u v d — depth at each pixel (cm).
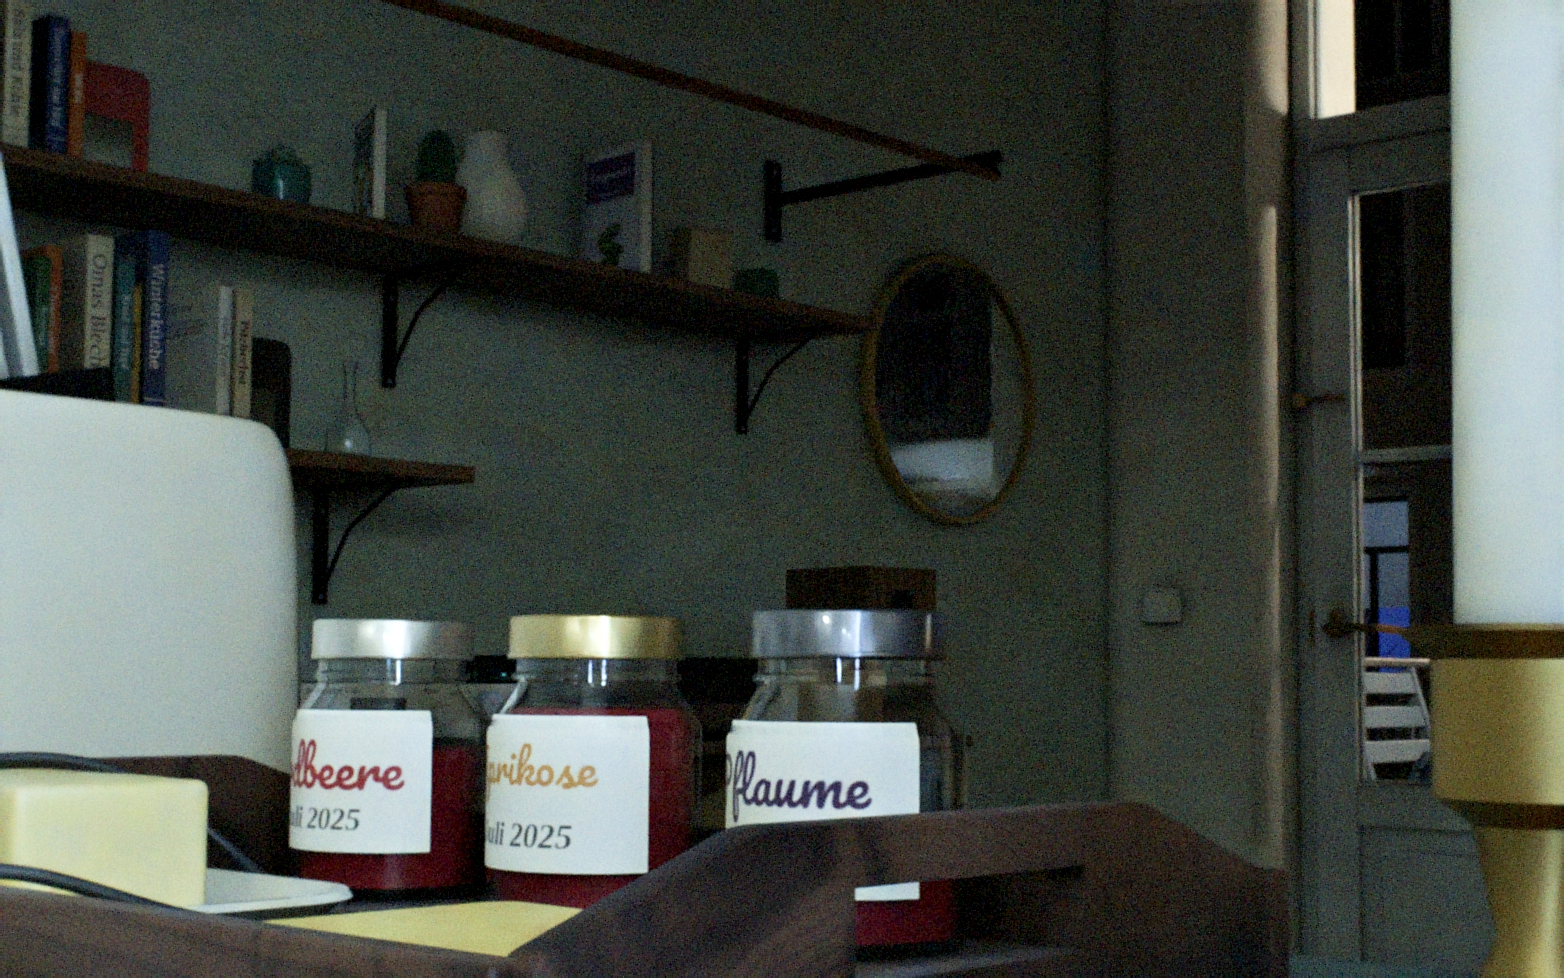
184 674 85.0
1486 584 30.5
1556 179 30.6
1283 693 460.3
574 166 362.2
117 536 83.2
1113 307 479.2
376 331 330.0
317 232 300.1
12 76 267.6
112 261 272.6
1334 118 465.7
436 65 341.2
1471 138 31.2
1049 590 458.7
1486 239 30.9
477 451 343.7
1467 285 31.1
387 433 330.6
